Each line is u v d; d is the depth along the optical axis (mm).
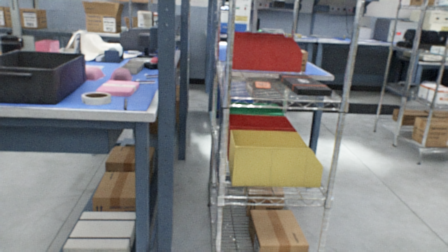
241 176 1550
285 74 1735
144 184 1411
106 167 2338
